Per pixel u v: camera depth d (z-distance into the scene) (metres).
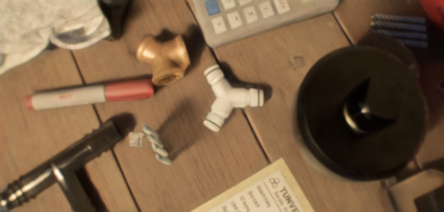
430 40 0.437
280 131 0.418
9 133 0.419
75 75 0.432
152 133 0.384
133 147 0.416
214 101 0.425
